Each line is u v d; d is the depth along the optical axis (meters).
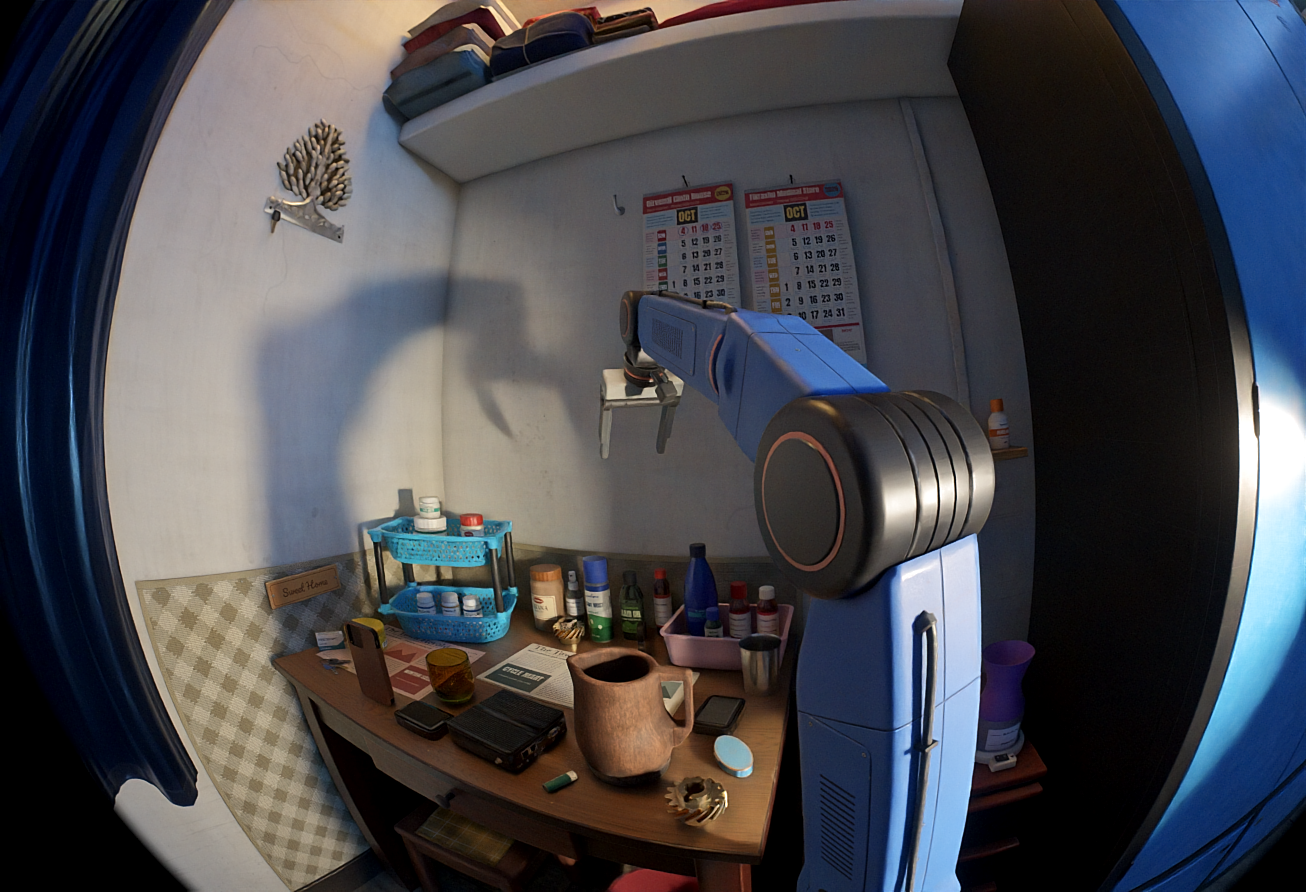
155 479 0.357
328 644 0.582
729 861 0.271
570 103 1.021
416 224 1.129
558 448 1.083
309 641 0.585
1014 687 0.487
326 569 0.691
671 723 0.453
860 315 0.958
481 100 0.968
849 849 0.166
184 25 0.275
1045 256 0.620
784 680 0.669
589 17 1.013
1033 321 0.692
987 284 0.923
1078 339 0.543
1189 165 0.269
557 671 0.700
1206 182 0.261
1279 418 0.205
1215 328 0.259
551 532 1.051
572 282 1.151
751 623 0.872
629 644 0.845
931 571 0.209
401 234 1.072
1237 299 0.240
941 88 0.981
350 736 0.433
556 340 1.133
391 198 1.030
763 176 1.085
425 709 0.471
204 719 0.246
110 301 0.272
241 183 0.576
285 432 0.681
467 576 1.077
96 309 0.228
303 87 0.694
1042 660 0.553
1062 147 0.503
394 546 0.774
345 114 0.840
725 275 1.049
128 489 0.292
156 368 0.394
